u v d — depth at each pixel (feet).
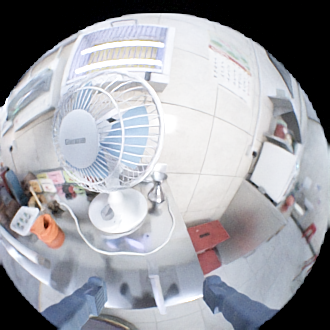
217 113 1.048
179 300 0.301
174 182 1.644
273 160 1.105
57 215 0.634
